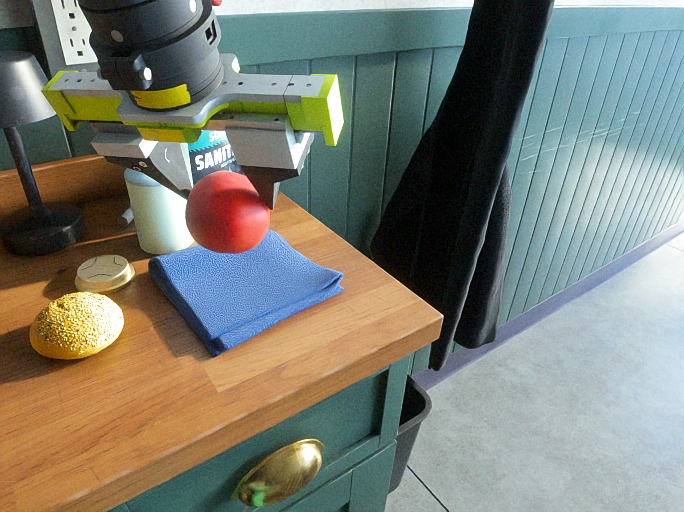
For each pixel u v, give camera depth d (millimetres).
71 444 331
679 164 1997
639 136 1619
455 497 1239
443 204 1038
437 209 1051
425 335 464
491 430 1420
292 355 415
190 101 254
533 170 1309
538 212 1439
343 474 551
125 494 325
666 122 1704
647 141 1680
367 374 436
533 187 1351
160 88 244
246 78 265
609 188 1671
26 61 449
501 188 985
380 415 540
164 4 216
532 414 1475
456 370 1616
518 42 762
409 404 1172
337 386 416
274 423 388
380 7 782
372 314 465
